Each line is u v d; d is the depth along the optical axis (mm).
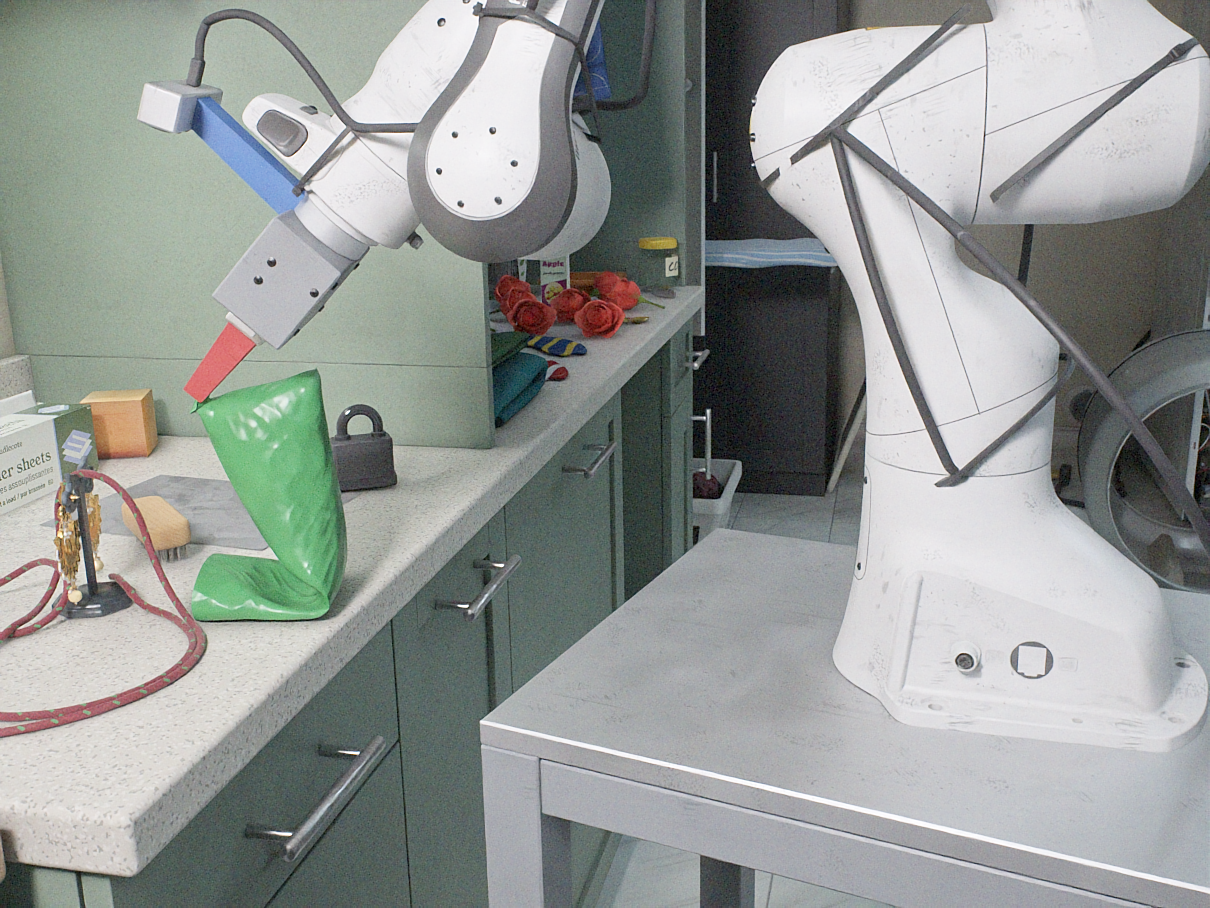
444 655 1215
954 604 727
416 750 1130
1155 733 694
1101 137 657
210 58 1309
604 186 815
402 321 1336
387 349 1349
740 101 3850
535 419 1480
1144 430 563
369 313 1343
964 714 719
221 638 878
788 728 727
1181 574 3253
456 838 1273
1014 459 718
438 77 784
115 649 864
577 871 1803
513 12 695
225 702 782
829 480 4216
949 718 720
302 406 885
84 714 762
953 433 713
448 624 1222
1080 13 652
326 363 1371
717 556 1007
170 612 912
